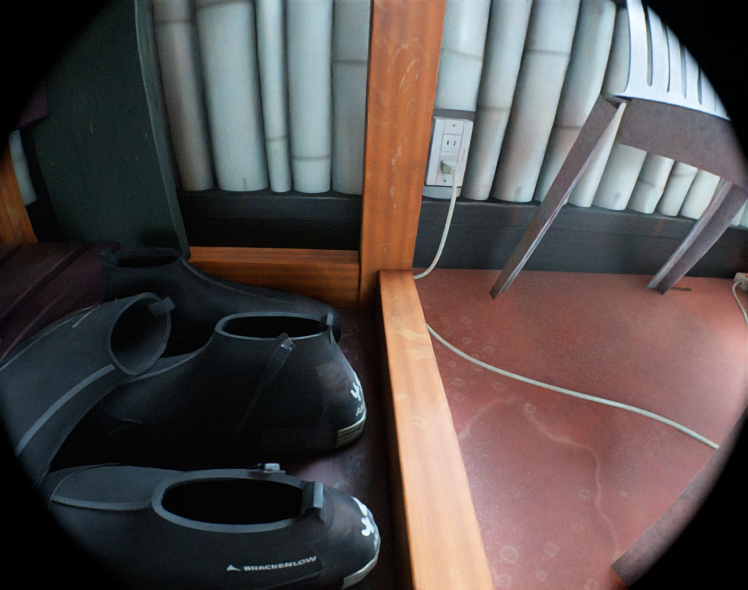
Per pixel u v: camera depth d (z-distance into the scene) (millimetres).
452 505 228
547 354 582
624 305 722
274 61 563
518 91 626
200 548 163
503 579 303
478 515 359
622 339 624
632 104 374
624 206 752
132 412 275
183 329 384
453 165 603
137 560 172
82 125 356
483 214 725
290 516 260
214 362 271
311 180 686
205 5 502
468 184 719
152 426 274
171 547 166
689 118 298
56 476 225
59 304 336
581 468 406
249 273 499
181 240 456
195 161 652
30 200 617
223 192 680
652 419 468
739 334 649
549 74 586
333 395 288
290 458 318
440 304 688
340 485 299
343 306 521
